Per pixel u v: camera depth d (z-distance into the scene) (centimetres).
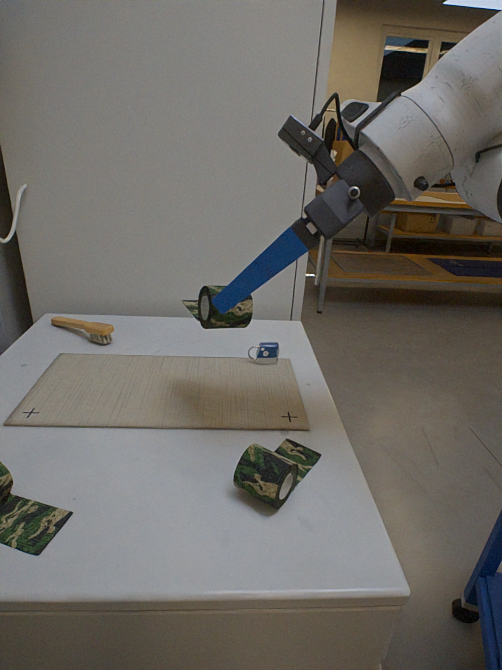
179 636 35.7
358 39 458.4
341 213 35.6
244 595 33.9
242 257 86.4
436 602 118.2
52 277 86.3
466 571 127.6
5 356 67.6
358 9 446.1
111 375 63.3
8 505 40.5
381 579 35.7
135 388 60.4
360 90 480.7
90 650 36.1
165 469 46.4
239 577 35.2
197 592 33.8
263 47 70.5
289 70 72.1
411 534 139.4
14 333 92.2
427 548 134.6
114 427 52.4
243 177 79.6
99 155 76.6
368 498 44.1
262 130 76.1
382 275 317.9
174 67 71.1
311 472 47.2
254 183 80.1
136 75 71.3
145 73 71.3
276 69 72.0
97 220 81.7
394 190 38.9
